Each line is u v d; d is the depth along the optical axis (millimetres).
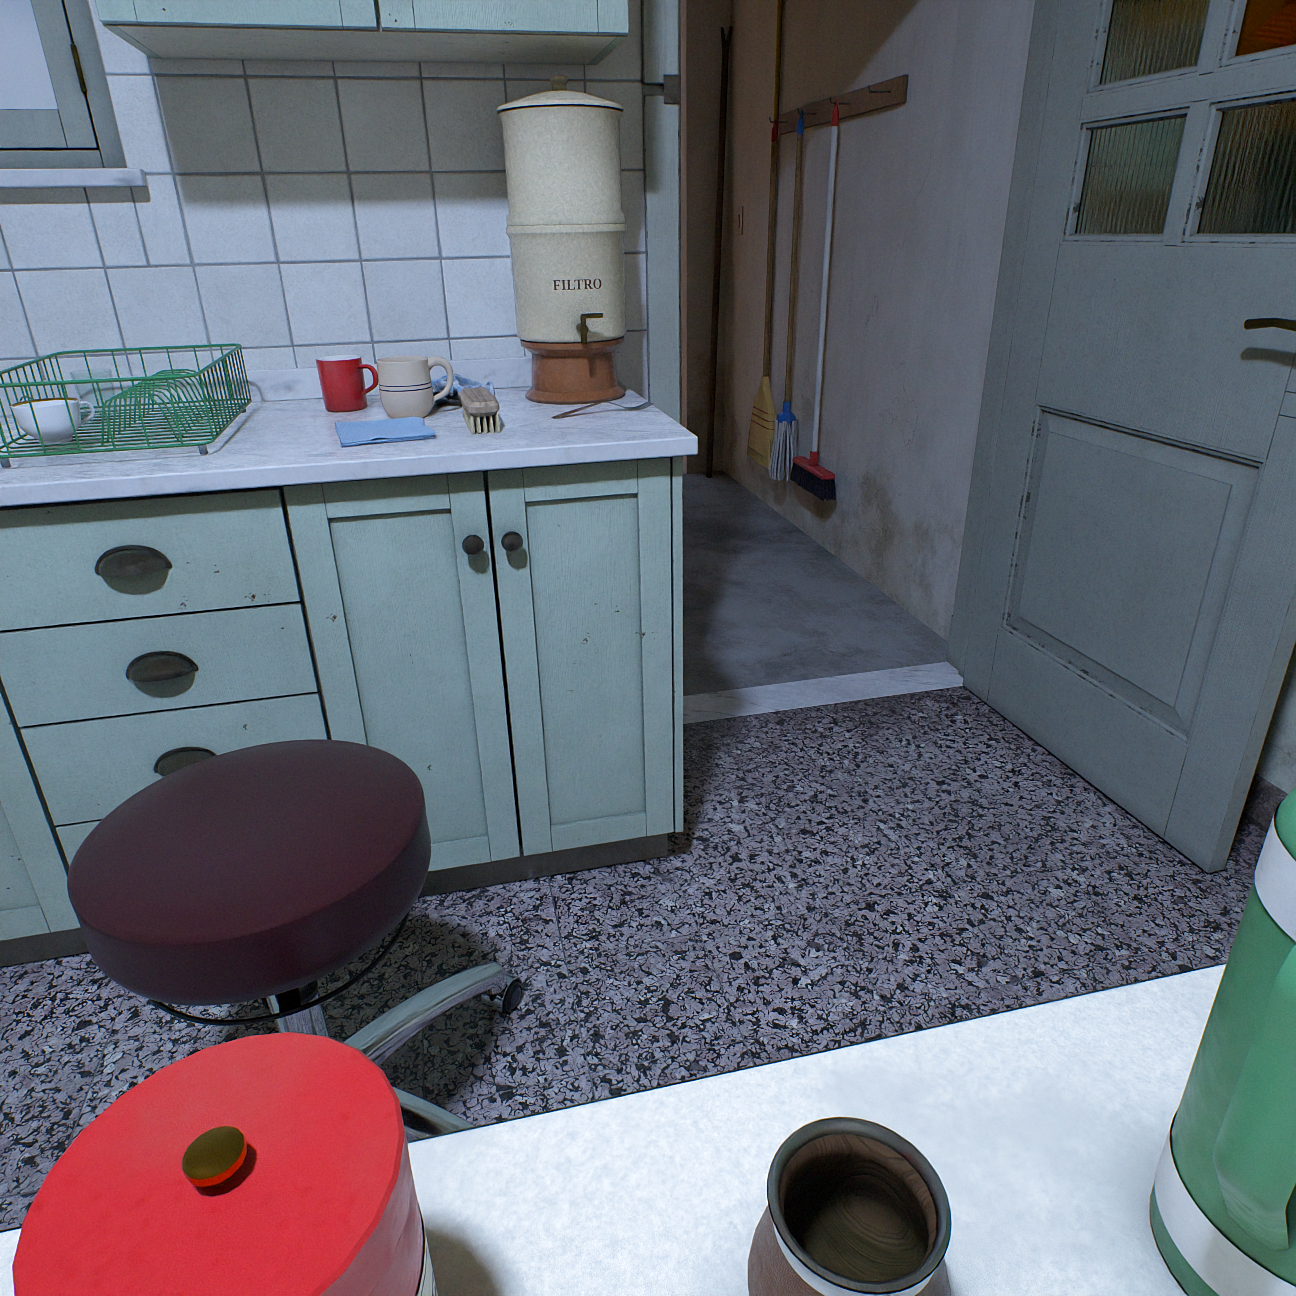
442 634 1497
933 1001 1504
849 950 1613
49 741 1410
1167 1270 396
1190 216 1621
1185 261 1637
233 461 1325
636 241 1853
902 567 3012
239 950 886
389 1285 279
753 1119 466
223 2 1311
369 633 1467
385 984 1562
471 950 1632
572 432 1465
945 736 2277
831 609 3041
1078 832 1910
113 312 1692
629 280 1880
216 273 1705
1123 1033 511
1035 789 2059
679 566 1539
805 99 3319
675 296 1897
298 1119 297
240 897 914
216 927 884
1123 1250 404
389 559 1425
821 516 3612
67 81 1566
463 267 1798
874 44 2803
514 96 1699
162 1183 278
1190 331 1646
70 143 1602
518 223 1584
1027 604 2198
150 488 1267
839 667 2642
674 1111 471
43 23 1528
